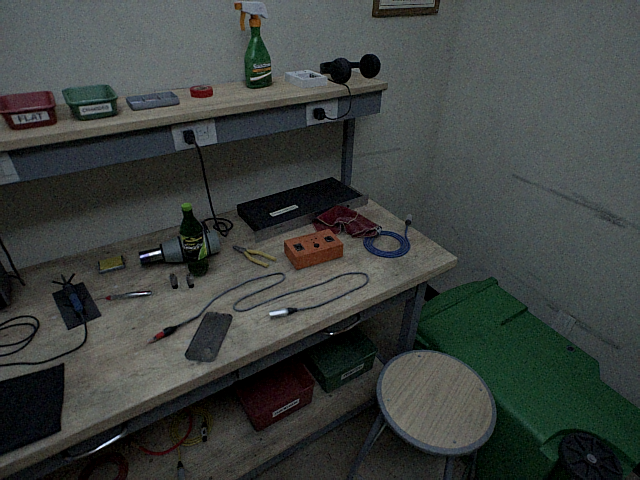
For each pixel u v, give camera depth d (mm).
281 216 1380
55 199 1170
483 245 1908
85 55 1040
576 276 1564
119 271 1188
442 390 1184
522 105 1543
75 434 787
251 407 1522
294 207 1432
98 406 829
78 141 922
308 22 1317
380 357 1750
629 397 1528
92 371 899
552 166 1515
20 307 1059
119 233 1325
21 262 1206
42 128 889
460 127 1818
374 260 1254
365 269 1216
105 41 1048
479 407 1140
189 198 1399
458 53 1713
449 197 1999
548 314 1720
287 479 1548
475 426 1093
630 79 1231
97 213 1255
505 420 1314
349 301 1100
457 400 1157
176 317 1039
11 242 1164
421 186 2071
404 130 1803
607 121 1317
